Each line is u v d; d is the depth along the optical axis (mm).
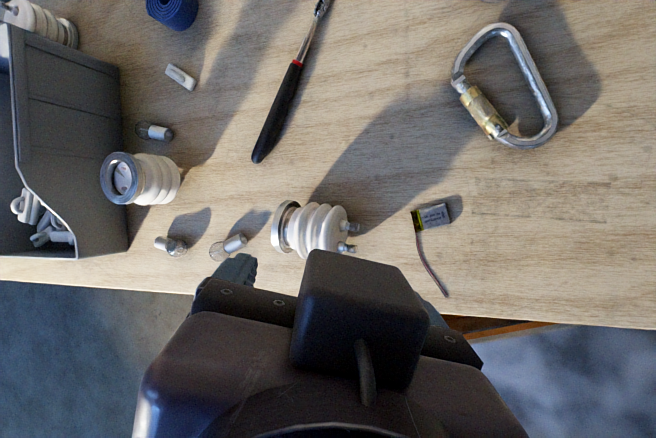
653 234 268
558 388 382
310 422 61
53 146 368
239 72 385
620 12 268
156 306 1388
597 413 371
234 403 74
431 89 318
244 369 80
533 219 295
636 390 358
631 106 269
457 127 312
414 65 322
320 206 316
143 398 74
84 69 400
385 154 335
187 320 96
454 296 319
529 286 298
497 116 287
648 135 266
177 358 78
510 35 285
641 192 269
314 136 359
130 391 1458
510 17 294
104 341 1497
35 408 1679
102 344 1502
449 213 317
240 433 64
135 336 1434
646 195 268
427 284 327
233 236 398
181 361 77
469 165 310
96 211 412
